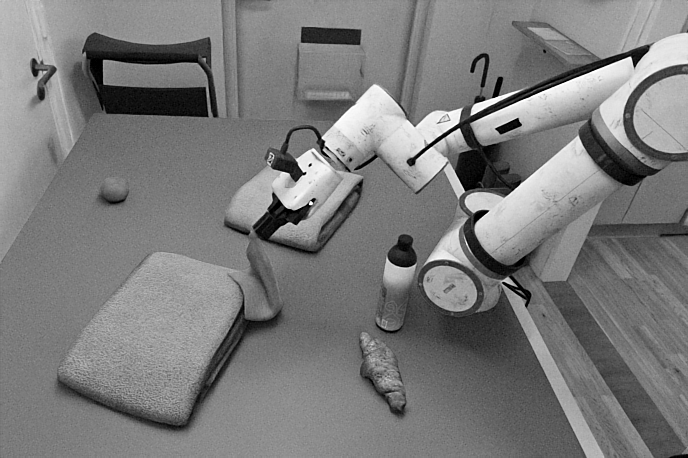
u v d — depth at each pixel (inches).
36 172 61.15
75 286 40.83
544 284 99.93
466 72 108.49
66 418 31.97
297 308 41.03
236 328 37.20
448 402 35.30
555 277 100.15
